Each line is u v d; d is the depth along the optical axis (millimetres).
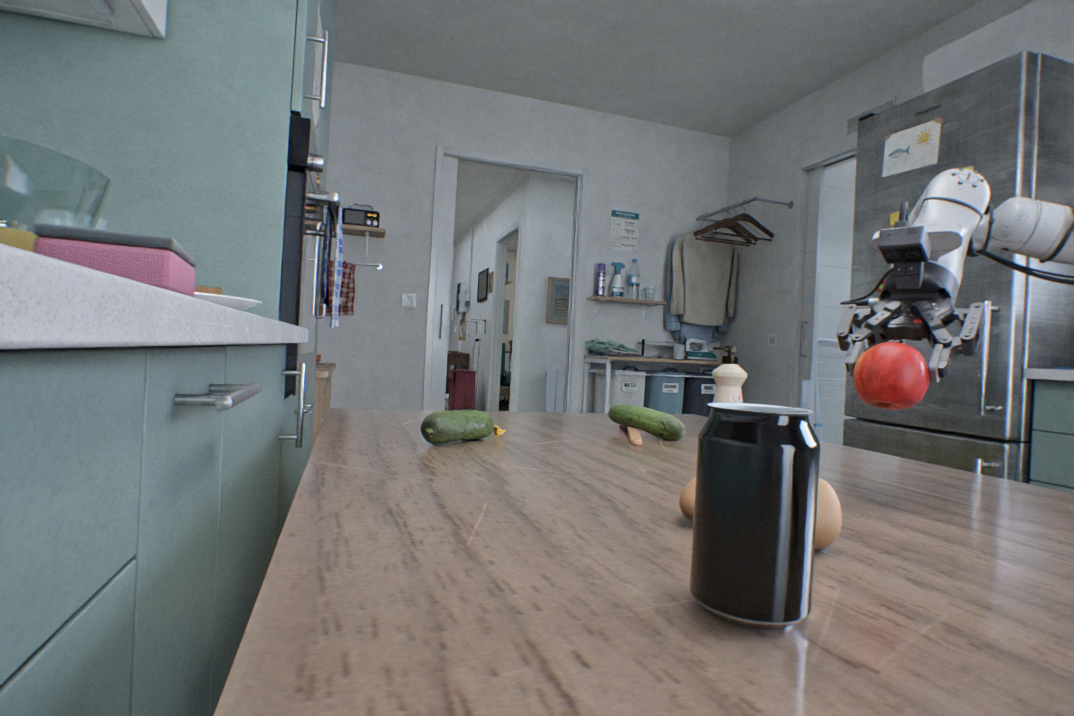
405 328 3390
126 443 352
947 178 724
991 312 1698
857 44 2808
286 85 1163
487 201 6227
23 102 1024
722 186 4070
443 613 303
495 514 492
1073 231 693
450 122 3457
